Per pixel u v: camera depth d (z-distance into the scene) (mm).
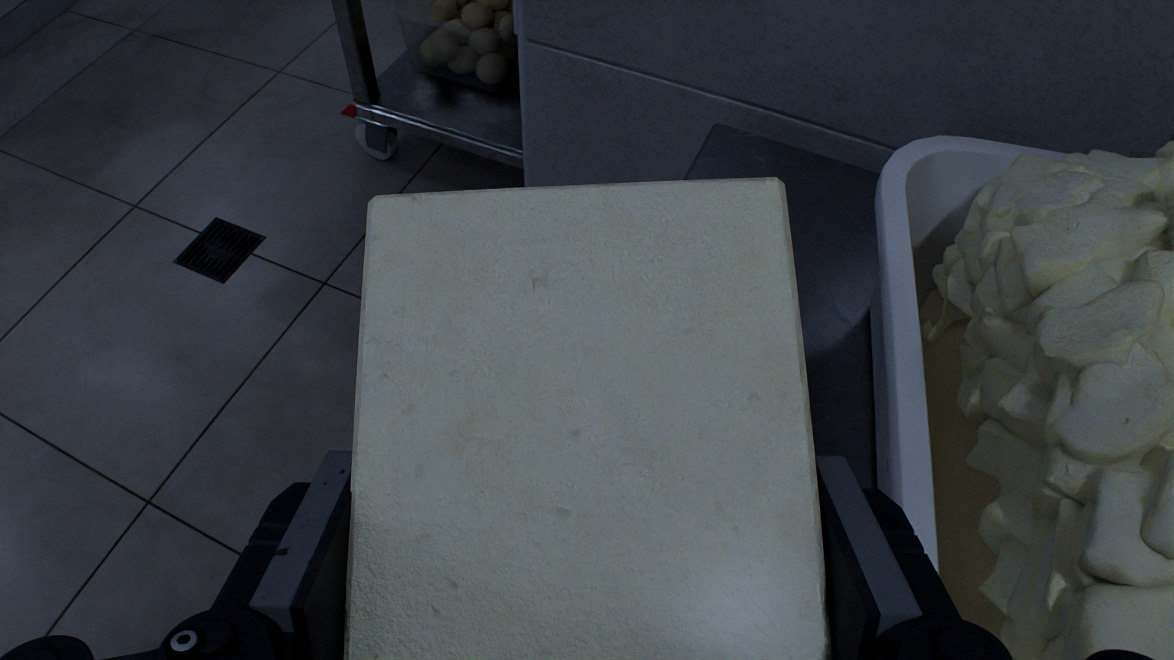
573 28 594
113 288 1572
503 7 1677
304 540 103
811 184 526
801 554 106
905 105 521
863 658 93
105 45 2076
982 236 362
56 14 2166
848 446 412
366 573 109
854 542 103
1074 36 436
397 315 120
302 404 1415
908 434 303
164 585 1218
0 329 1511
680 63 576
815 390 432
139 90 1953
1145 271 266
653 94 608
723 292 118
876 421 409
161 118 1885
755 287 118
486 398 115
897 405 311
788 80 547
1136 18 412
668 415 113
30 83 1985
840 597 101
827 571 107
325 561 101
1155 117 446
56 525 1272
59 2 2160
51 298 1557
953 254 387
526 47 627
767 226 120
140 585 1217
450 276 121
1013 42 456
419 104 1622
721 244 120
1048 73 460
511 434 113
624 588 106
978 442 326
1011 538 290
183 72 1993
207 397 1422
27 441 1365
